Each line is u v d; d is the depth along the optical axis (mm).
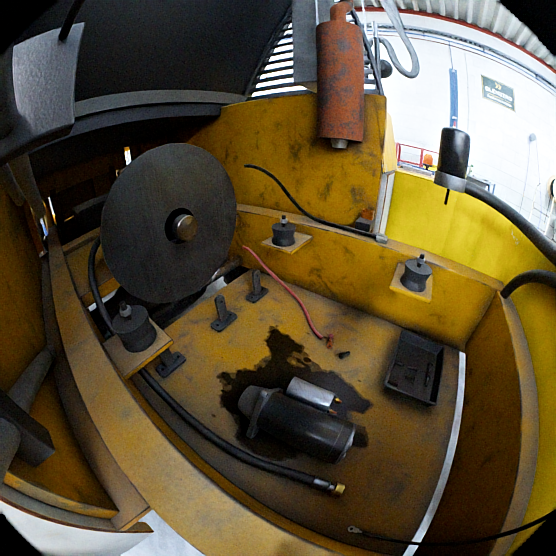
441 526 135
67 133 74
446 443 335
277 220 767
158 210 486
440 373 471
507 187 2271
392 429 401
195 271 659
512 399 195
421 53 1879
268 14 444
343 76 430
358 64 405
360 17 1907
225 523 122
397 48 2074
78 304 378
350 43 356
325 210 801
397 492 273
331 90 469
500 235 468
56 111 52
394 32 1837
